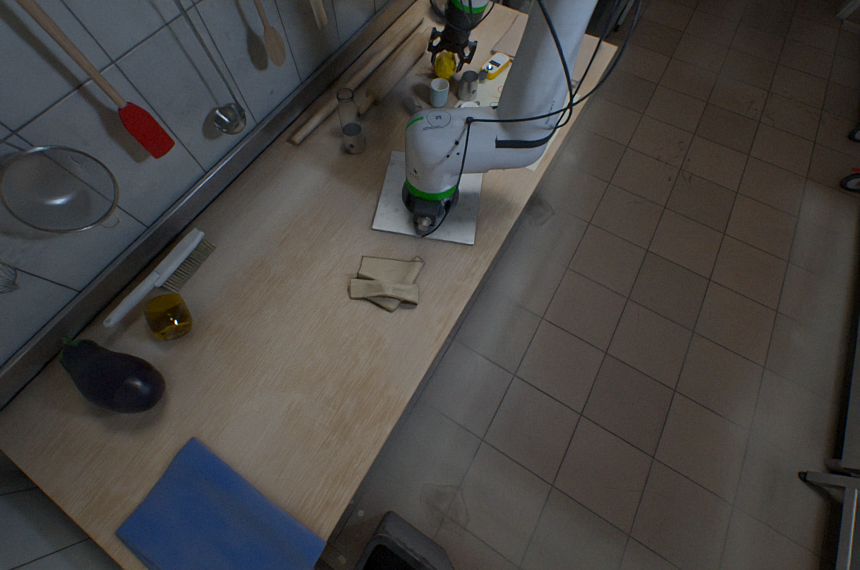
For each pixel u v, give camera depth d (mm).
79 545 759
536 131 643
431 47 971
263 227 870
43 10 451
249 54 808
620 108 2184
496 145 670
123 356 659
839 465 1360
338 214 885
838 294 1696
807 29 2482
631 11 2566
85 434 686
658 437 1450
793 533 1320
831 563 1284
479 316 1657
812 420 1475
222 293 802
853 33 2463
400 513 1348
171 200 825
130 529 612
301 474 658
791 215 1874
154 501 634
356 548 1305
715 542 1310
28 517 746
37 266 652
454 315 780
